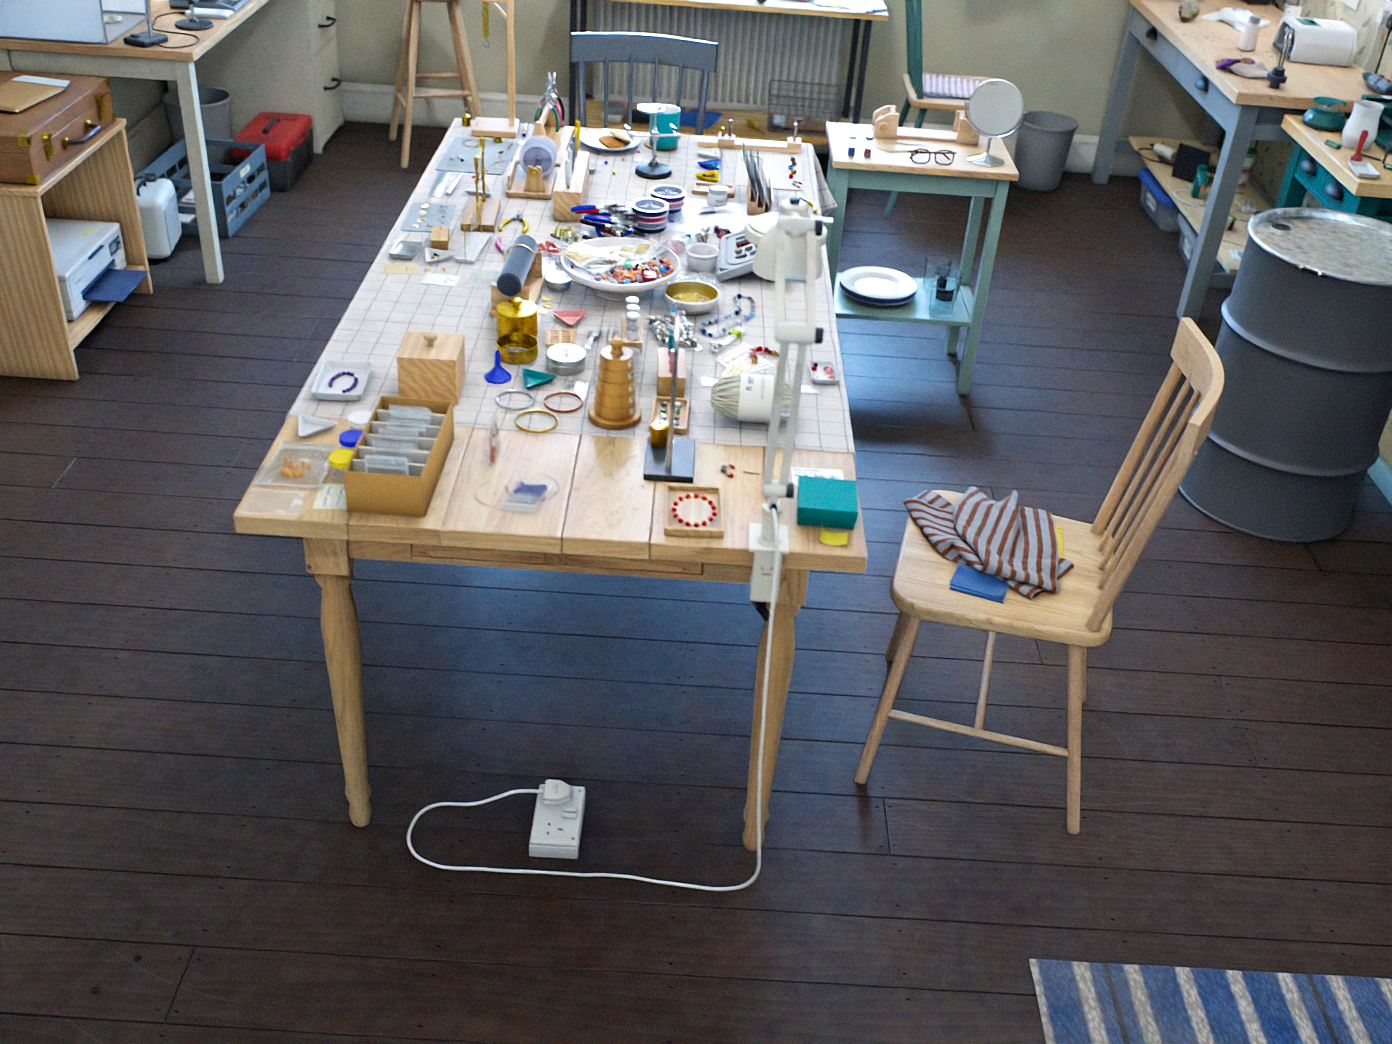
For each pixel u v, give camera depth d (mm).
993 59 5620
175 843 2433
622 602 3111
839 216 3763
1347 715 2943
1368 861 2586
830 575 3252
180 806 2507
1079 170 5857
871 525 3446
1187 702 2946
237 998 2175
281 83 5285
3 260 3596
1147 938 2398
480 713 2771
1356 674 3065
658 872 2452
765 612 2089
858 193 5460
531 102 5741
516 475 2144
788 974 2285
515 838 2497
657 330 2556
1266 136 4268
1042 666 3017
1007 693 2932
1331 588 3346
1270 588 3328
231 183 4653
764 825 2477
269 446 3573
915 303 4022
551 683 2862
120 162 4041
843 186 3715
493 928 2324
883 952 2336
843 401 2416
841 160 3662
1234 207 5031
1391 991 2328
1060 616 2418
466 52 5262
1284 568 3408
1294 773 2779
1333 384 3257
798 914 2393
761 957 2310
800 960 2310
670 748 2722
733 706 2839
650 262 2729
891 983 2283
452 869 2422
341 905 2343
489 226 2945
